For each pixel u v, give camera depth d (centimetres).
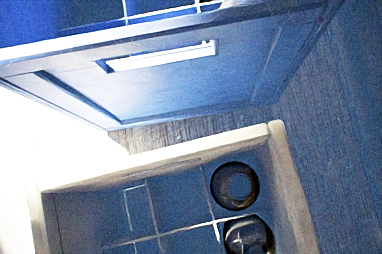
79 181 29.9
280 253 42.9
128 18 41.9
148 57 31.8
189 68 36.4
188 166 40.2
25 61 26.4
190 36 26.4
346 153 54.7
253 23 25.8
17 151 73.1
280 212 34.6
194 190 54.7
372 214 53.0
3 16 31.3
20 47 26.2
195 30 25.5
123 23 42.8
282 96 57.1
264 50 34.5
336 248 52.7
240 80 43.5
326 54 57.5
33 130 60.0
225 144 29.2
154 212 41.4
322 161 54.9
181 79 39.6
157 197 45.7
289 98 56.9
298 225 27.8
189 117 56.3
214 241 53.2
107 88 38.8
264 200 45.6
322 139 55.4
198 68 36.8
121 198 54.0
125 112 50.9
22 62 26.5
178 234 53.8
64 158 58.7
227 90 47.2
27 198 30.0
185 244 53.5
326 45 57.7
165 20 25.5
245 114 57.1
